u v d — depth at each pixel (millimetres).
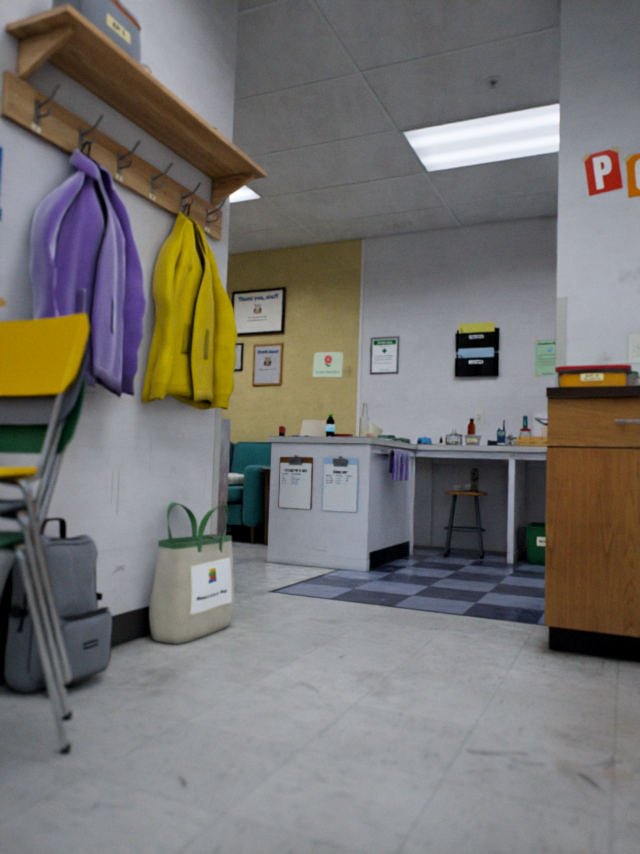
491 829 1129
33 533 1303
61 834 1071
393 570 3996
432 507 5374
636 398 2180
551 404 2287
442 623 2646
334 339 5829
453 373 5375
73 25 1741
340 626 2540
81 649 1726
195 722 1552
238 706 1664
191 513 2485
